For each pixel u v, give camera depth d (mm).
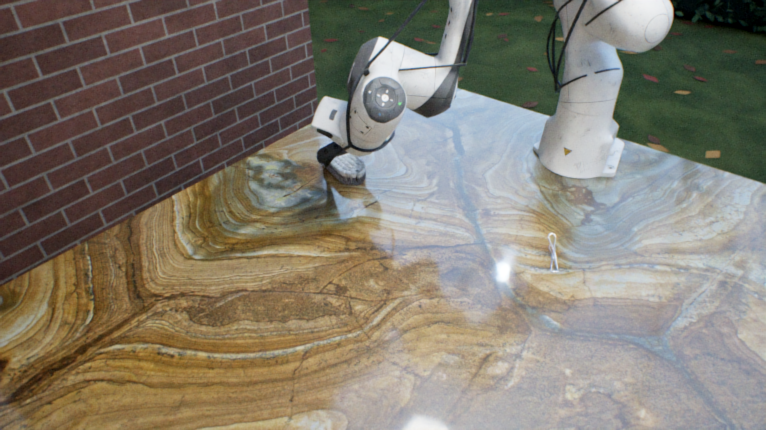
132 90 1646
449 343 751
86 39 1477
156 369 721
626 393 680
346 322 785
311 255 906
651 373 704
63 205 1602
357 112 799
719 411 656
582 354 731
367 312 800
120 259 905
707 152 2694
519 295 824
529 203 1018
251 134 2122
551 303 809
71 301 826
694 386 686
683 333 757
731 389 681
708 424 642
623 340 749
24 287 852
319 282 853
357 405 673
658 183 1067
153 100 1717
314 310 805
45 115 1464
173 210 1017
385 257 900
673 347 737
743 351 729
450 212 999
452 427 647
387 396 683
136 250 923
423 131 1256
